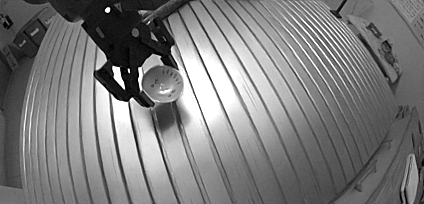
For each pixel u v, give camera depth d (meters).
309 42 0.433
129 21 0.149
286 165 0.284
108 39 0.147
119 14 0.133
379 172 0.301
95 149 0.271
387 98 0.391
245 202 0.256
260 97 0.344
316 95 0.353
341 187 0.266
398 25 0.542
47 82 0.323
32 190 0.203
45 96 0.306
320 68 0.391
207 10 0.457
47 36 0.411
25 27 0.910
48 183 0.225
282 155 0.292
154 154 0.279
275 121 0.318
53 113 0.290
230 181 0.269
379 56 0.662
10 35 0.849
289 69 0.376
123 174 0.270
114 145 0.279
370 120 0.341
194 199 0.254
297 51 0.407
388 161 0.301
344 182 0.270
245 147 0.295
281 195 0.272
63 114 0.292
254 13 0.463
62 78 0.330
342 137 0.318
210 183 0.266
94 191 0.240
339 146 0.304
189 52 0.374
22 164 0.221
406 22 0.403
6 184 0.604
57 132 0.274
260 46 0.399
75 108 0.300
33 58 1.381
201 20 0.427
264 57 0.384
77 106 0.303
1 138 0.730
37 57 0.364
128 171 0.263
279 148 0.297
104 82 0.165
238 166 0.280
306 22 0.483
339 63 0.414
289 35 0.433
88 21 0.123
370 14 0.860
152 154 0.279
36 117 0.280
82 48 0.373
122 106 0.310
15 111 1.043
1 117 0.784
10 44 0.971
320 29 0.478
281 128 0.313
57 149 0.259
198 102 0.325
